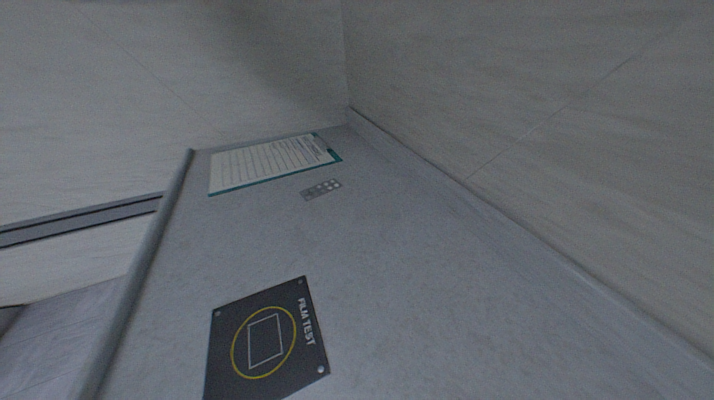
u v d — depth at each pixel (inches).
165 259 7.75
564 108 4.06
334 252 7.80
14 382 25.34
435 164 9.30
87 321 30.58
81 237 20.81
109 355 5.37
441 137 7.97
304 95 14.29
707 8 2.39
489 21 4.51
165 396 4.81
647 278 4.18
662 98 2.97
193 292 6.73
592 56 3.39
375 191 10.66
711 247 3.23
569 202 4.84
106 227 20.74
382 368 5.11
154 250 8.09
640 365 4.69
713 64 2.52
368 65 10.47
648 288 4.25
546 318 5.88
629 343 4.67
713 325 3.64
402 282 6.81
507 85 4.82
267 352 5.38
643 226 3.85
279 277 7.07
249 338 5.64
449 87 6.41
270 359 5.27
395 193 10.49
